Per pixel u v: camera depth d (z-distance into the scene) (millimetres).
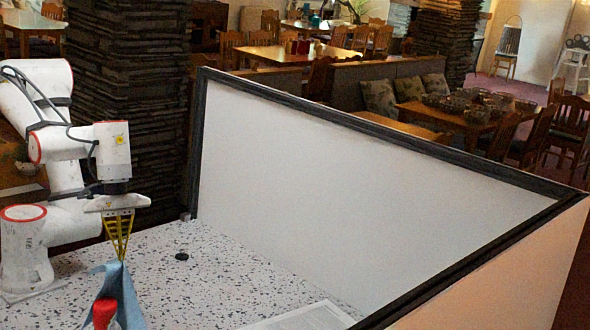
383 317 772
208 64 5079
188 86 3836
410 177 1626
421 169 1599
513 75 11357
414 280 1676
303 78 7164
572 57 10783
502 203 1467
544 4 10982
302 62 6145
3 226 1635
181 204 4123
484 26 11521
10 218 1627
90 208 1421
